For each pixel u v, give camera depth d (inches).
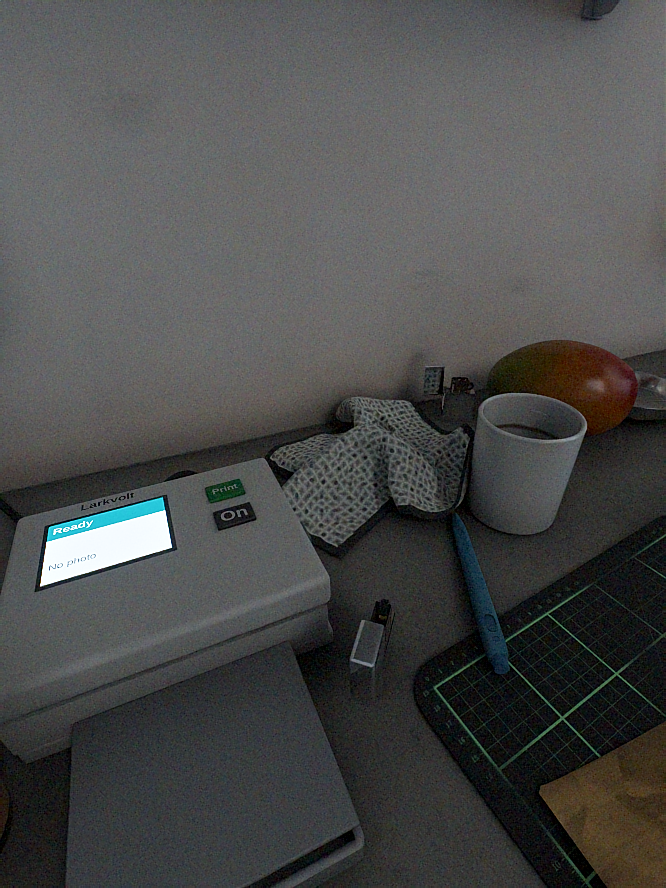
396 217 17.86
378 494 16.35
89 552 11.12
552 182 19.57
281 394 19.89
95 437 17.83
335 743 9.75
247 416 19.82
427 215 18.27
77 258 14.70
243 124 14.54
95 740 9.00
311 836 7.64
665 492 16.49
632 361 26.58
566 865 7.88
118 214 14.52
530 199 19.59
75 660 8.75
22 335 15.20
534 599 12.61
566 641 11.50
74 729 9.19
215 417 19.28
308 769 8.49
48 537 11.60
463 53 15.82
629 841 7.73
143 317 16.31
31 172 13.23
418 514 14.67
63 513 12.42
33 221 13.81
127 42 12.61
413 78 15.65
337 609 12.64
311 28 13.94
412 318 20.40
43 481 17.94
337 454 15.76
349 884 7.83
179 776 8.44
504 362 19.52
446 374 22.72
